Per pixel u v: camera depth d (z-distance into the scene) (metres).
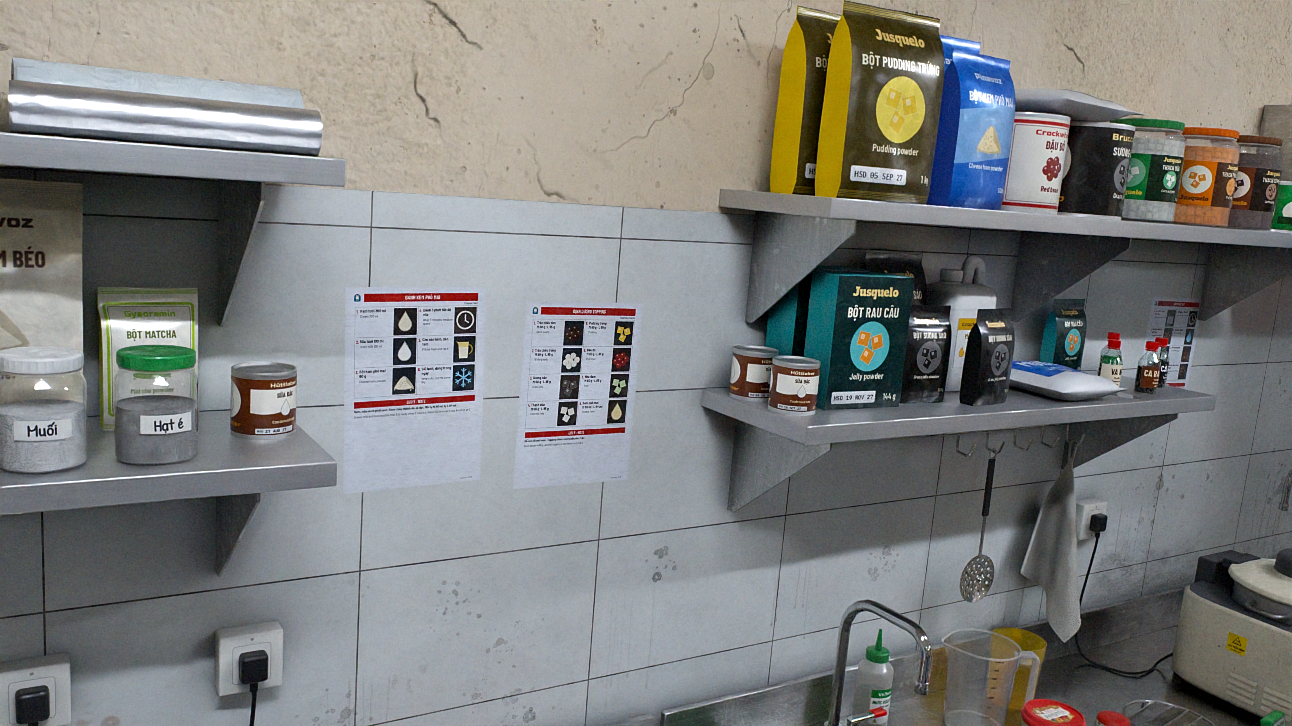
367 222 1.445
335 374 1.461
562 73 1.561
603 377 1.691
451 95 1.478
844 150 1.575
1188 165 2.163
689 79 1.678
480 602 1.650
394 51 1.425
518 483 1.645
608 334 1.681
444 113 1.477
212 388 1.378
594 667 1.791
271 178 1.105
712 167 1.733
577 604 1.748
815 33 1.640
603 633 1.787
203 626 1.429
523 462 1.643
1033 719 1.922
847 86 1.565
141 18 1.260
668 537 1.823
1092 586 2.534
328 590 1.514
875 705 2.004
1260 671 2.201
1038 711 1.951
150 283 1.315
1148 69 2.285
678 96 1.673
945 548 2.219
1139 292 2.412
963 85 1.680
